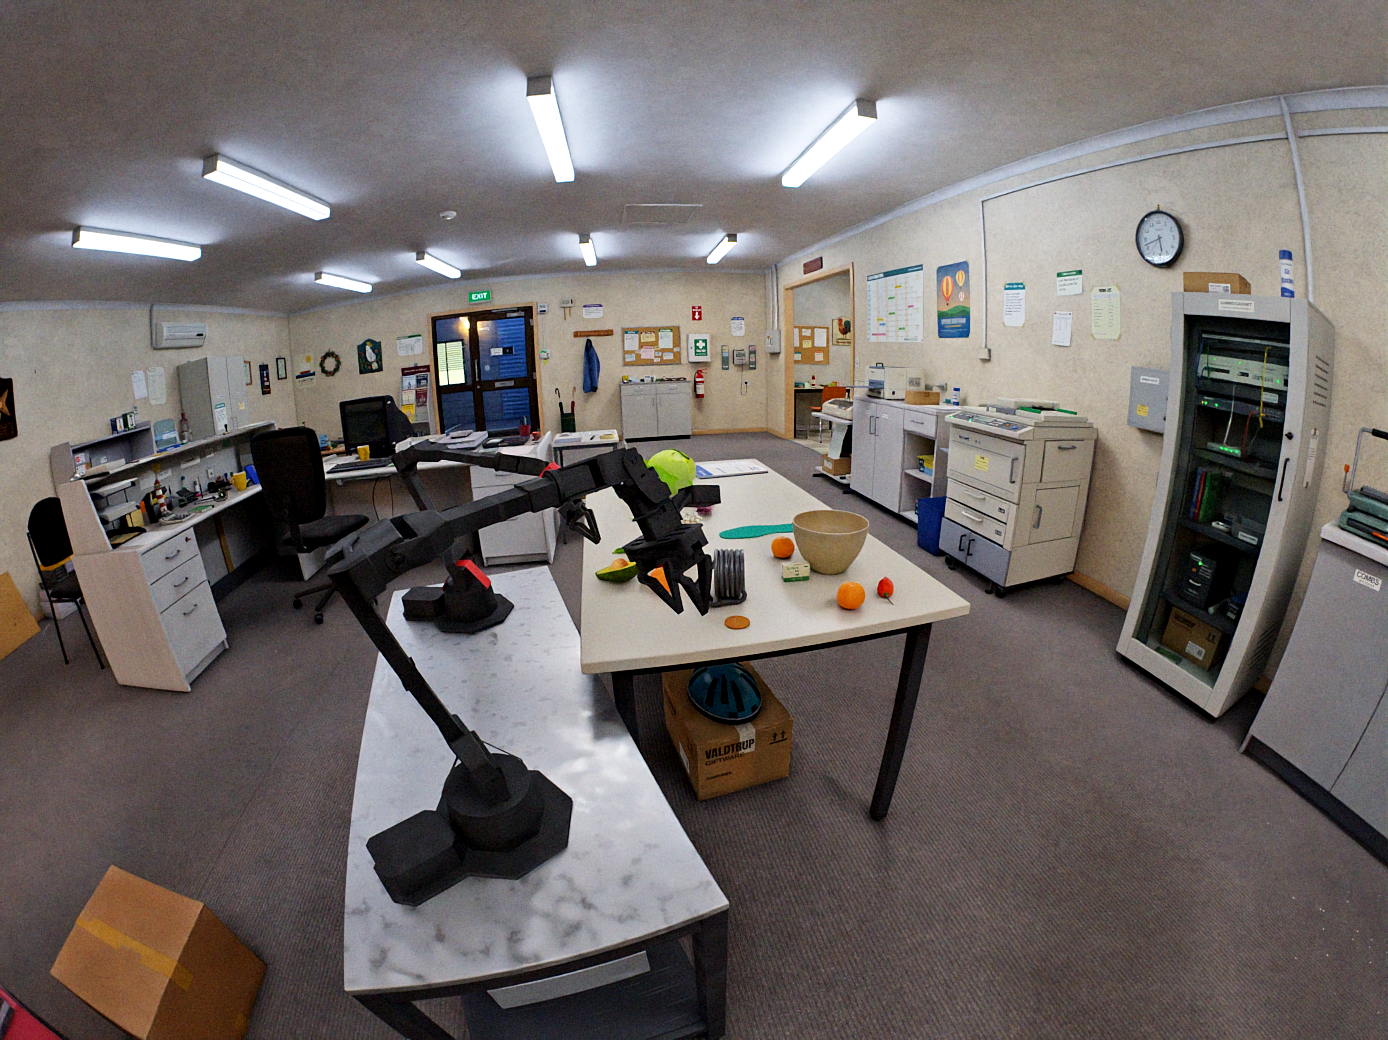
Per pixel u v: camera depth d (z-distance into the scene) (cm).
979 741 151.9
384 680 92.4
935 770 142.5
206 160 140.2
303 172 203.5
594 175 316.7
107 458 256.9
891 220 409.1
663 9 130.9
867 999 74.4
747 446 703.1
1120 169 175.4
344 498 337.2
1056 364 261.0
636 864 56.0
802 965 85.5
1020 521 233.5
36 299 151.4
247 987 52.0
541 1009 64.6
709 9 131.7
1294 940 35.8
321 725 158.2
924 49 144.7
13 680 107.9
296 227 287.2
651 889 52.2
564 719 84.9
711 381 796.7
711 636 94.1
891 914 95.7
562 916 47.6
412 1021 36.5
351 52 115.3
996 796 126.8
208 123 114.4
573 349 741.9
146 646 146.2
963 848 111.2
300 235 307.7
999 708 166.8
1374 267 58.8
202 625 178.1
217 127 121.1
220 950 51.1
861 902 100.7
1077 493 238.2
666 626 98.1
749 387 810.9
